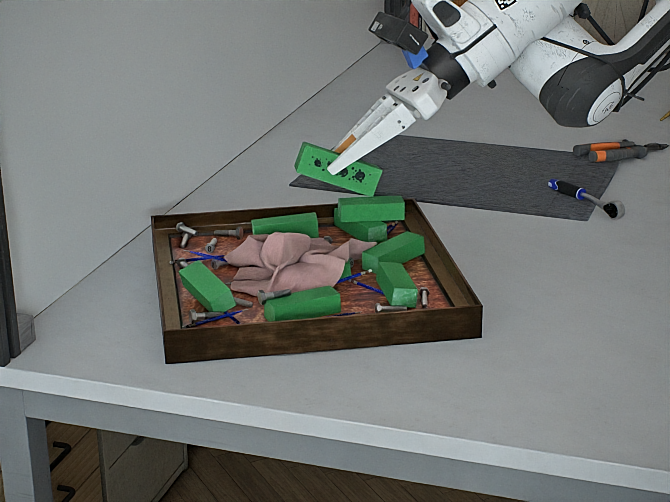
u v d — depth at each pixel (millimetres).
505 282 1882
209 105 2266
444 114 2636
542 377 1619
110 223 1970
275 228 1948
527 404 1558
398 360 1664
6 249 1630
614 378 1615
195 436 1615
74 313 1801
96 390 1624
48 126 1770
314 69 2756
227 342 1658
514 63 1600
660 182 2258
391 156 2387
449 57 1518
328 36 2818
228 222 2024
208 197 2213
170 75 2107
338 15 2865
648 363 1651
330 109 2676
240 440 1595
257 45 2442
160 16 2051
